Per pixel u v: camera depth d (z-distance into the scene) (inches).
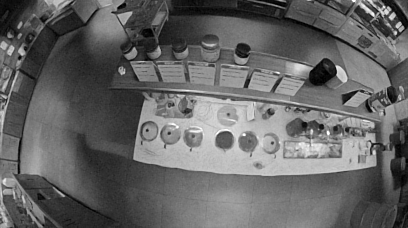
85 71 87.75
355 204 61.56
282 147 39.21
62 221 33.94
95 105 79.93
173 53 26.29
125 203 65.07
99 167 69.74
